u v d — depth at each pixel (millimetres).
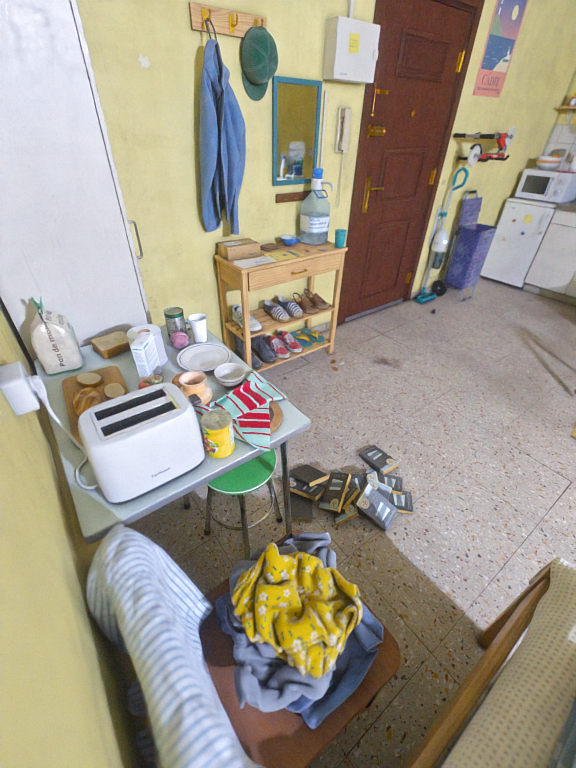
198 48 1521
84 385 1062
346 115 2033
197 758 369
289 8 1651
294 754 663
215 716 421
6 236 1036
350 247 2666
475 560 1418
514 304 3514
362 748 982
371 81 1991
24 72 898
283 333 2525
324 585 738
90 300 1261
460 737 640
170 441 742
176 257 1918
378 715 1038
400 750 981
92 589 573
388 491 1585
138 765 503
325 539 868
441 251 3217
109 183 1122
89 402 944
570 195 3419
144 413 746
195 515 1554
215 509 1580
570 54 3132
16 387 662
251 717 703
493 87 2746
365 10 1866
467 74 2520
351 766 954
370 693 737
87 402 943
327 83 1939
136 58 1417
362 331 2984
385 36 2008
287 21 1673
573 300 3502
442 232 3138
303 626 658
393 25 2003
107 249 1212
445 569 1386
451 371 2520
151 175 1653
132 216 1691
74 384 1078
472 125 2823
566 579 820
